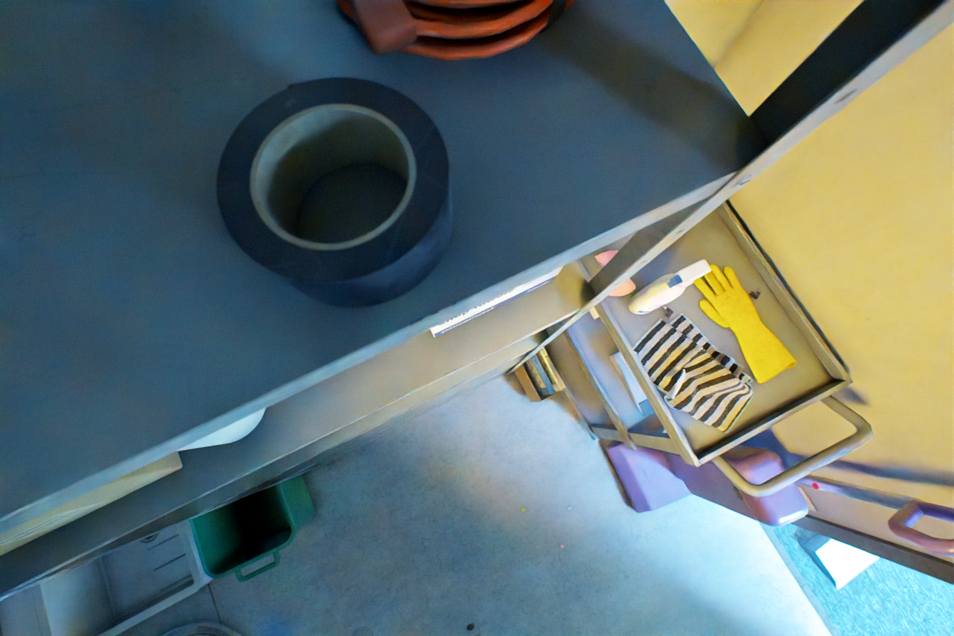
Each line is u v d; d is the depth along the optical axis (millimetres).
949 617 1662
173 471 548
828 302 919
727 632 1638
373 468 1754
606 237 252
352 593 1654
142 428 219
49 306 233
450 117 260
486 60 269
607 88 265
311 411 573
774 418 899
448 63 268
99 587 1604
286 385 226
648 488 1675
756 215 983
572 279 615
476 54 254
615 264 515
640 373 923
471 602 1651
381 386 581
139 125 257
